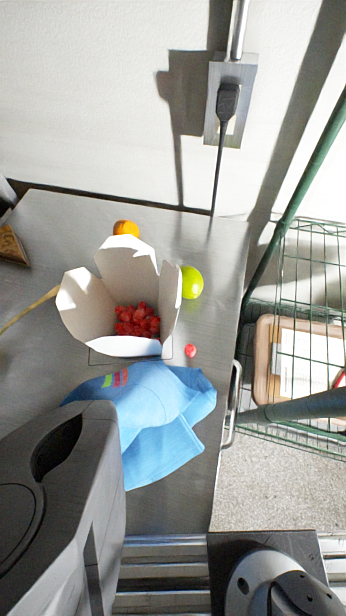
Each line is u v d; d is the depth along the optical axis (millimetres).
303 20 322
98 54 408
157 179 590
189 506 331
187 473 348
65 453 149
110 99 463
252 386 719
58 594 79
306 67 360
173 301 332
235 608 251
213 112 402
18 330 457
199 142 491
